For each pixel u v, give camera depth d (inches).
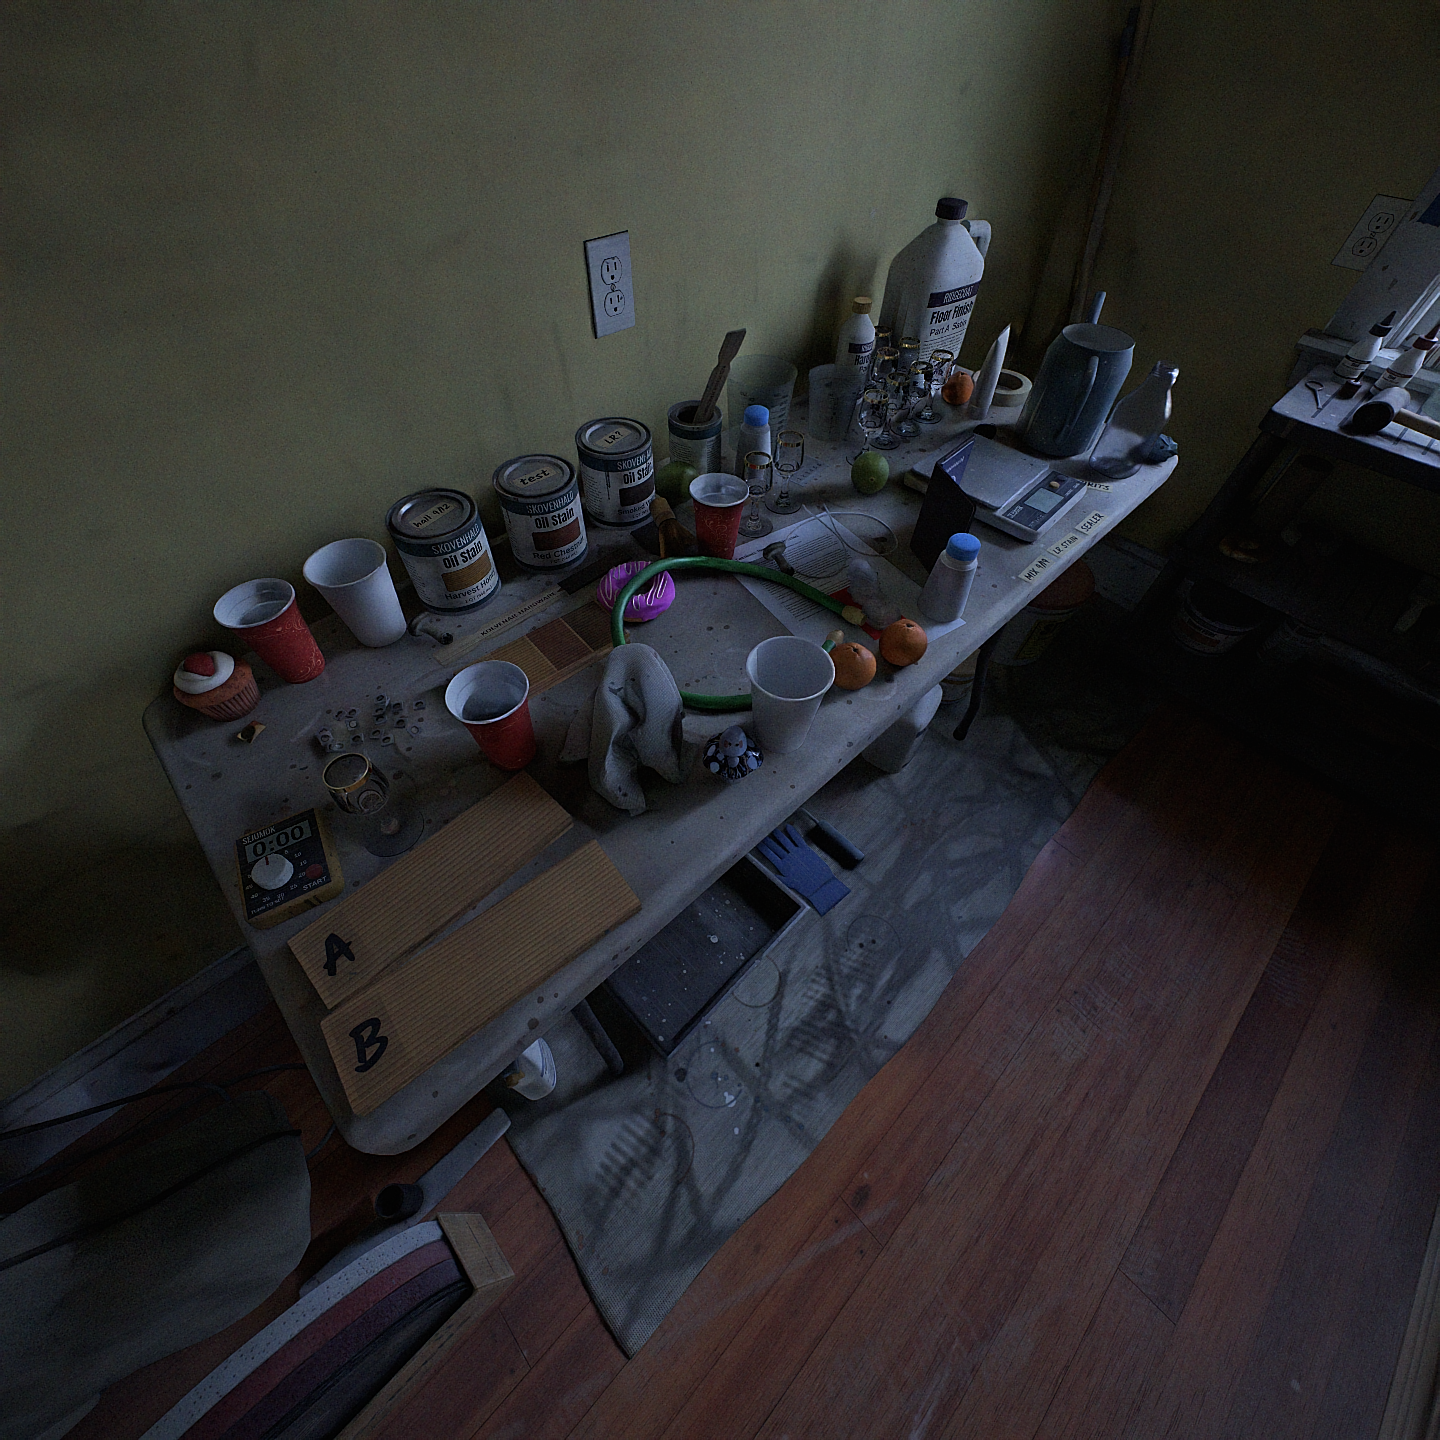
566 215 30.72
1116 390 40.63
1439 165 45.05
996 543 37.52
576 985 21.78
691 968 48.63
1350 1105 45.15
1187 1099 45.20
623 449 34.27
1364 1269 39.62
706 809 26.05
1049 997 49.33
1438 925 53.45
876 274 48.70
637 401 40.10
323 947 21.62
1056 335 68.64
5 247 19.85
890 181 44.07
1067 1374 36.53
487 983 20.98
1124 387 66.62
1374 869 56.53
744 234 38.36
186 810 25.68
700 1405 35.53
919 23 38.21
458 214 27.63
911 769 62.25
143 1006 41.01
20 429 22.34
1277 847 57.73
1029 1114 44.46
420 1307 29.36
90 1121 42.48
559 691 29.84
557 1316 37.68
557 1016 21.96
